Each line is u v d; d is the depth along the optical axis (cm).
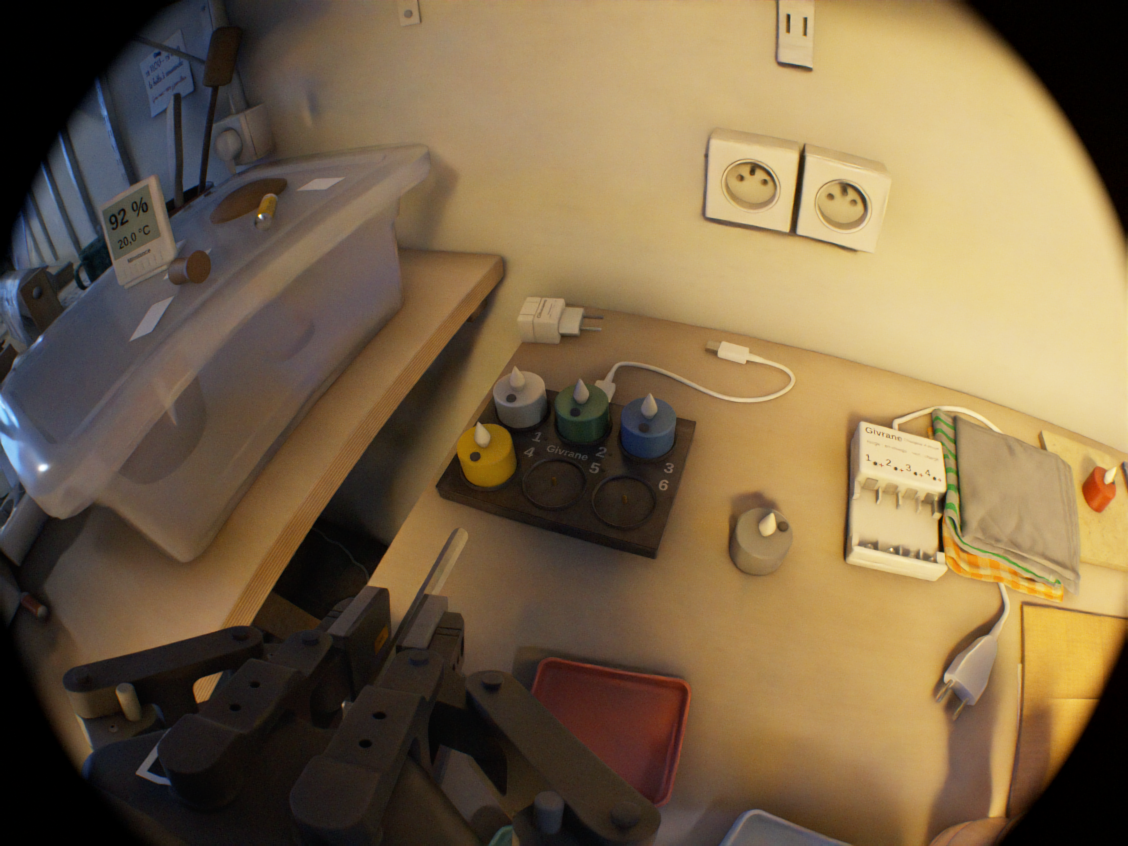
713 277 45.7
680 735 24.3
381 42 36.9
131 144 54.7
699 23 29.0
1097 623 22.9
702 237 43.1
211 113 41.0
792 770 23.2
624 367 45.6
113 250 28.1
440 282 49.1
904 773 21.4
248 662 9.1
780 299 44.5
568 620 31.0
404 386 41.7
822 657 27.5
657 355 46.4
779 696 26.4
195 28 37.0
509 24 33.4
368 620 13.8
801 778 22.8
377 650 14.4
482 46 35.5
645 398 37.3
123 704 7.0
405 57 37.8
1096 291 27.0
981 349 38.0
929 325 39.3
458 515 36.6
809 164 31.1
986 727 21.6
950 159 28.1
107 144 55.9
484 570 33.6
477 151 44.0
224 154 44.8
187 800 5.1
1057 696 20.6
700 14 28.4
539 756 8.5
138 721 7.1
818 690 26.2
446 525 36.1
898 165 30.9
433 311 45.8
